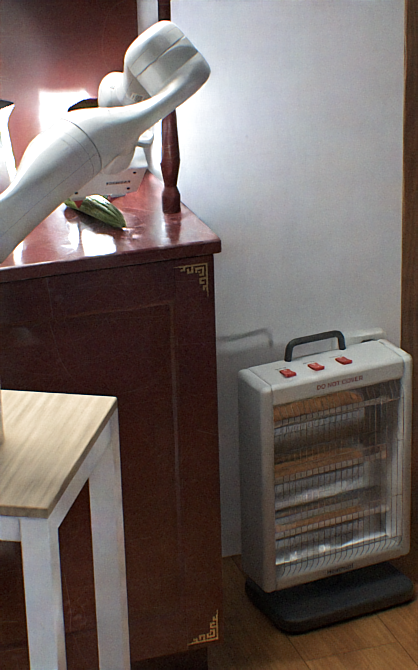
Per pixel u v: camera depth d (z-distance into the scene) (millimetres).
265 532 3515
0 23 3286
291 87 3532
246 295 3656
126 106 2554
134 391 3144
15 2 3281
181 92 2570
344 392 3586
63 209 3253
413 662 3455
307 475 3570
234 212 3585
